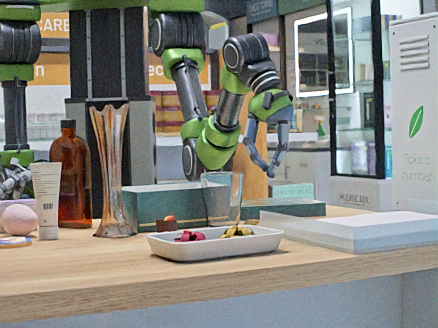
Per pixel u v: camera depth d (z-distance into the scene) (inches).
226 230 46.87
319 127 232.12
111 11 84.43
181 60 75.50
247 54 59.45
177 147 126.14
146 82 85.92
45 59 116.48
